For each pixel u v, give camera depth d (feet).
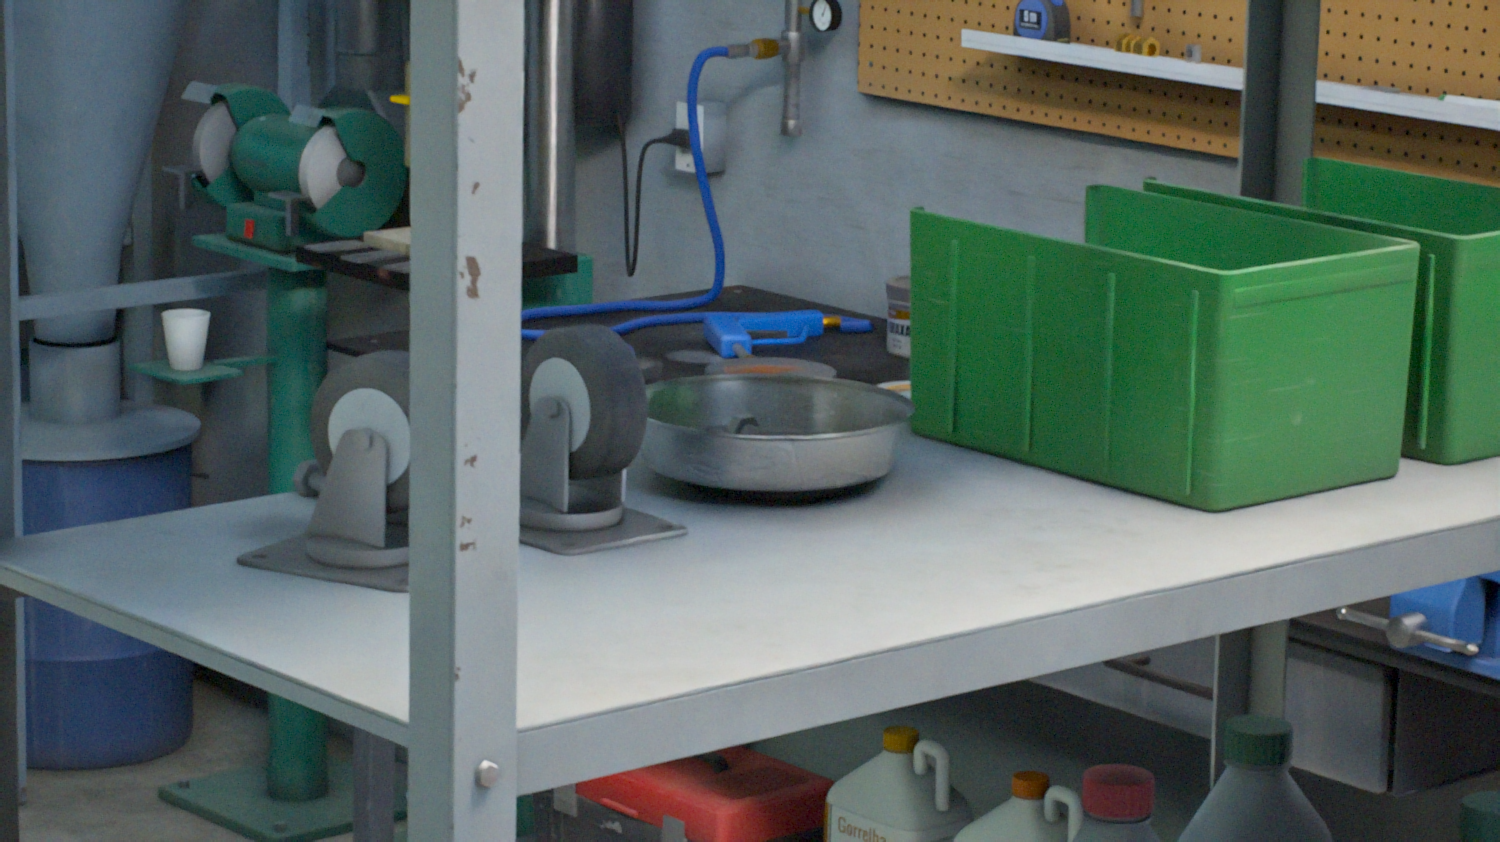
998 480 6.889
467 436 5.267
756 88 18.169
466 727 5.352
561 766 5.486
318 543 6.205
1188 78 15.597
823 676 5.779
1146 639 6.215
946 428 7.130
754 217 18.289
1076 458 6.907
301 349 19.647
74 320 20.648
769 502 6.698
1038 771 17.300
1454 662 12.378
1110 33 16.335
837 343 17.098
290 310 19.603
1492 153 14.922
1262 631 8.335
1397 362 6.906
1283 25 8.089
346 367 6.173
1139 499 6.775
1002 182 17.024
